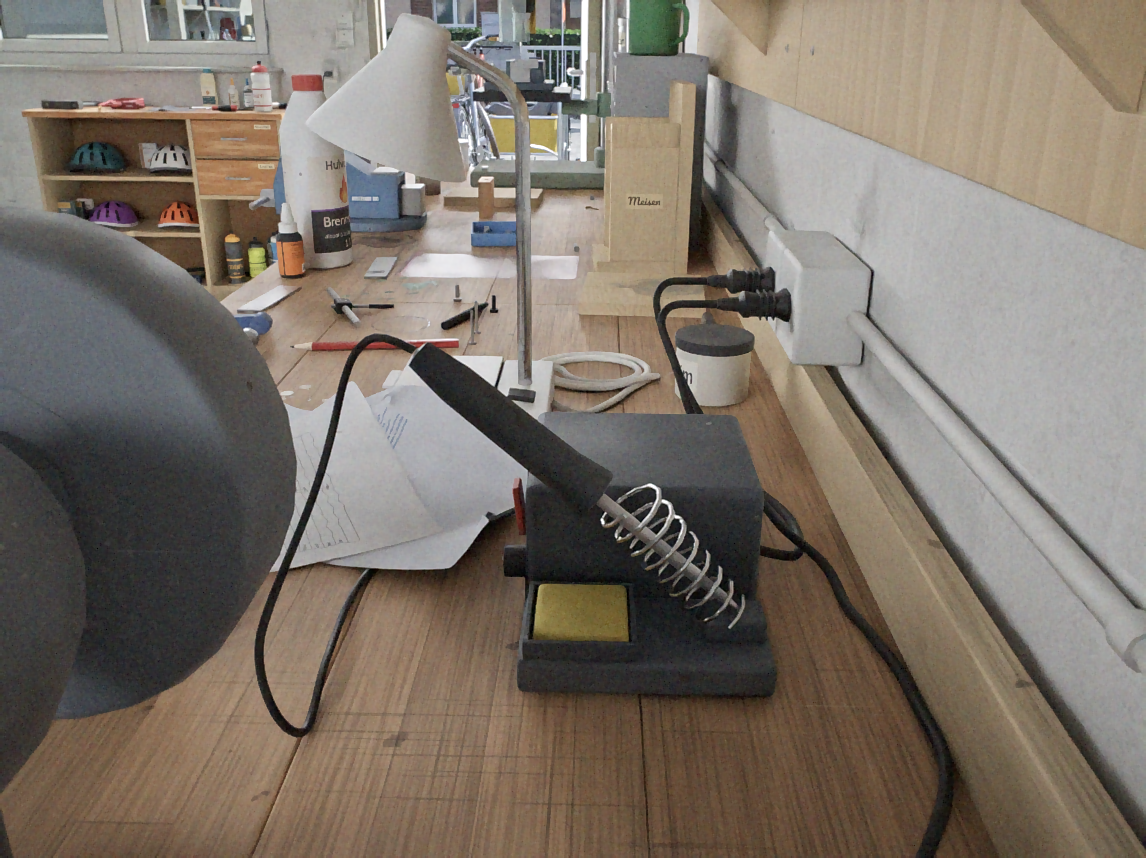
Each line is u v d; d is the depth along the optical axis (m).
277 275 1.357
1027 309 0.462
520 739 0.475
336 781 0.447
